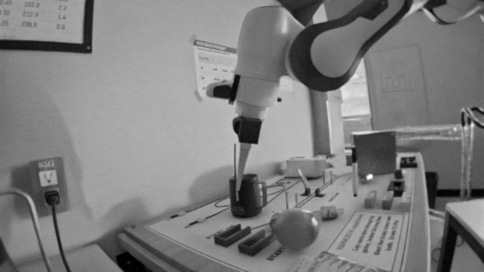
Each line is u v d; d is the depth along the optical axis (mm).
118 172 548
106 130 532
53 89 437
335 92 1499
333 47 285
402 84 2389
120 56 563
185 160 706
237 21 931
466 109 1021
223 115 839
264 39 366
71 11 455
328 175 850
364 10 286
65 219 439
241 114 423
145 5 616
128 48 580
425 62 2178
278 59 386
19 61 377
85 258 402
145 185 602
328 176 835
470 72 1834
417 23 2160
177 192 676
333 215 452
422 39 2157
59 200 376
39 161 378
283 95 1164
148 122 621
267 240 389
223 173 822
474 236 363
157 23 648
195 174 731
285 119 1163
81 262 385
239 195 531
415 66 2256
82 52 482
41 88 417
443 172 2142
